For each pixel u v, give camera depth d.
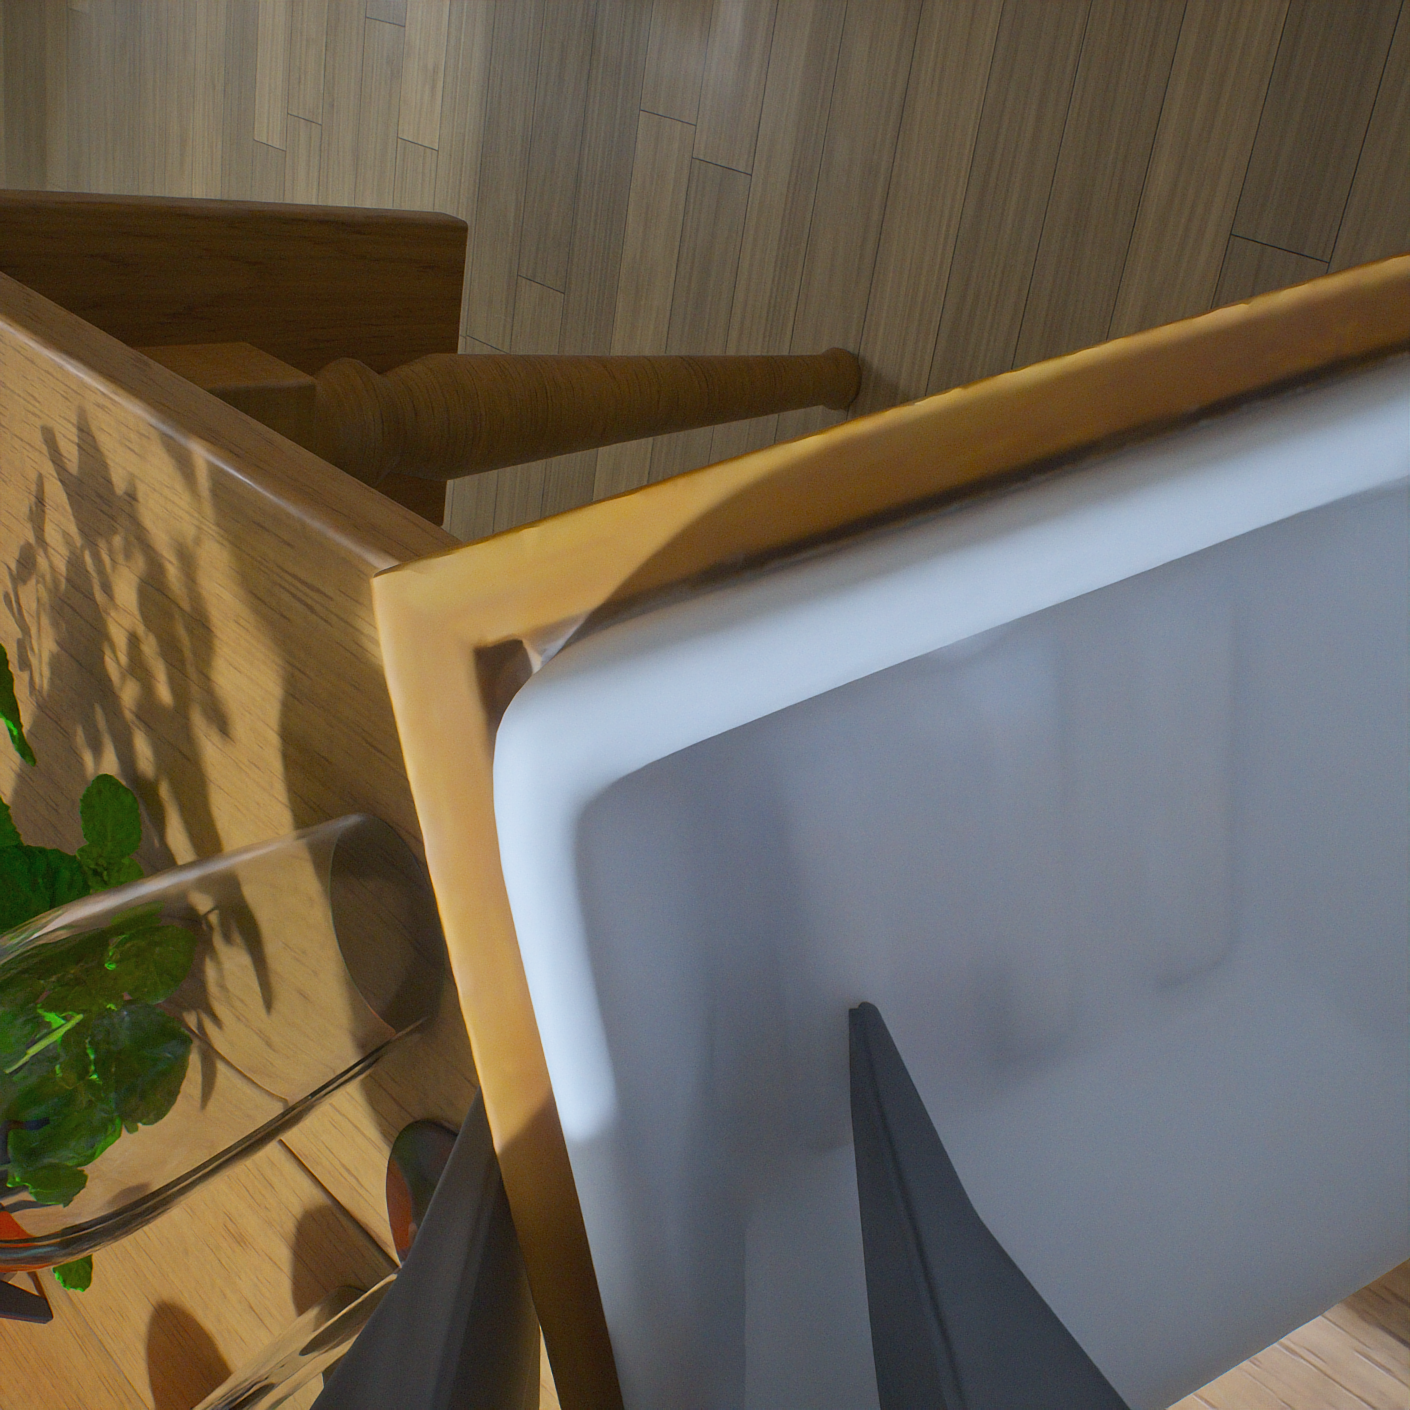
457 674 0.095
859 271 1.031
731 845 0.124
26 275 0.571
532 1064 0.107
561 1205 0.112
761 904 0.127
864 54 0.992
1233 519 0.099
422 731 0.096
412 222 0.744
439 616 0.094
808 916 0.126
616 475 1.235
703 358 0.886
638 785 0.101
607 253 1.192
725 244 1.107
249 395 0.565
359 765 0.315
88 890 0.343
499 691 0.100
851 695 0.123
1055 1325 0.094
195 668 0.357
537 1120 0.109
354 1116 0.347
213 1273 0.423
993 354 0.972
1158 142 0.868
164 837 0.387
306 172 1.449
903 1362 0.108
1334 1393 0.188
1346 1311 0.184
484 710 0.097
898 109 0.983
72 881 0.341
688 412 0.861
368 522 0.309
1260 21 0.813
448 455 0.686
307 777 0.330
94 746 0.406
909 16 0.963
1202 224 0.860
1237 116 0.833
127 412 0.355
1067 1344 0.093
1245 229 0.843
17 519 0.413
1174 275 0.878
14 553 0.419
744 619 0.088
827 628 0.089
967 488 0.106
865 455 0.102
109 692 0.393
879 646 0.091
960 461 0.105
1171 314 0.884
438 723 0.096
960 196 0.965
